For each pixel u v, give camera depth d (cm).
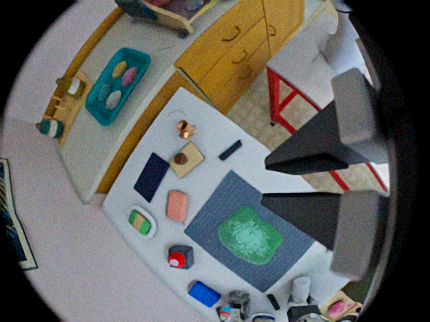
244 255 54.0
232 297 52.2
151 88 60.1
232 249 55.4
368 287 70.6
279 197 6.9
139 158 68.9
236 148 57.4
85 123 70.5
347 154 5.1
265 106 132.7
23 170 49.1
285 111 128.1
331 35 45.4
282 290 50.4
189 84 82.0
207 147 61.2
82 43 70.1
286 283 50.4
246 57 95.5
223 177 59.1
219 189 58.6
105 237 63.6
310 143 5.7
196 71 75.5
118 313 38.6
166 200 64.4
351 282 99.9
